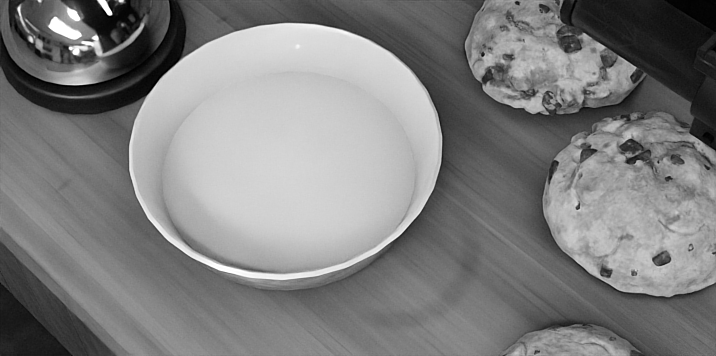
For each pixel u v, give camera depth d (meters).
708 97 0.351
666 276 0.458
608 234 0.462
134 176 0.473
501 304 0.468
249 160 0.503
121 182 0.504
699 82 0.355
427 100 0.492
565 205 0.472
